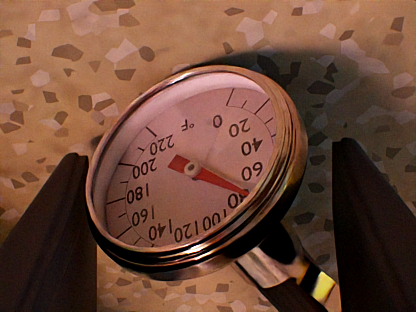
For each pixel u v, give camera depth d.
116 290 0.150
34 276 0.096
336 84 0.122
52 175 0.116
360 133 0.128
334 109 0.125
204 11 0.112
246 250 0.101
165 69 0.118
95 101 0.121
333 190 0.124
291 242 0.121
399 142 0.130
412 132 0.129
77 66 0.117
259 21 0.114
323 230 0.142
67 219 0.107
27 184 0.132
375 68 0.120
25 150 0.127
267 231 0.101
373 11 0.114
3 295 0.093
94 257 0.124
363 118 0.126
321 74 0.120
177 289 0.151
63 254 0.105
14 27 0.113
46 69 0.117
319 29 0.115
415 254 0.095
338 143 0.121
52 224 0.105
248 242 0.101
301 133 0.105
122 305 0.153
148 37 0.115
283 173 0.102
